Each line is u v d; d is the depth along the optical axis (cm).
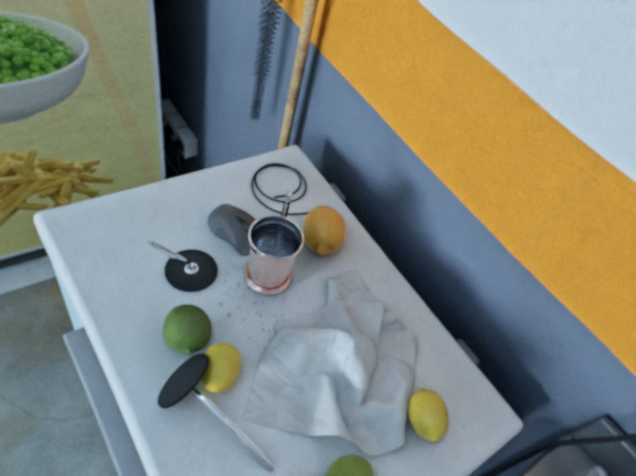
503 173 73.0
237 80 131.7
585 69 59.8
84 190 150.7
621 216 62.0
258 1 111.0
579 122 62.2
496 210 76.2
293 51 106.3
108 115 136.2
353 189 105.0
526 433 87.9
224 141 152.4
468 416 74.2
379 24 83.5
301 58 96.8
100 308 71.3
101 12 116.4
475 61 70.9
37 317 156.5
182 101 169.5
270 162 97.0
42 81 120.6
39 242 156.8
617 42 56.6
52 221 78.1
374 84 89.0
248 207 88.7
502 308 82.0
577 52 60.0
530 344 80.0
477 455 71.1
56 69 120.2
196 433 64.2
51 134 131.6
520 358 82.8
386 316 78.6
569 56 60.8
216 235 83.1
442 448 70.4
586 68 59.7
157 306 73.3
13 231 148.5
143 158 153.8
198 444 63.5
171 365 68.6
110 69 127.0
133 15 120.6
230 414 66.4
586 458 76.1
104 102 132.7
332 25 93.3
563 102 62.9
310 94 106.3
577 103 61.7
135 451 63.5
